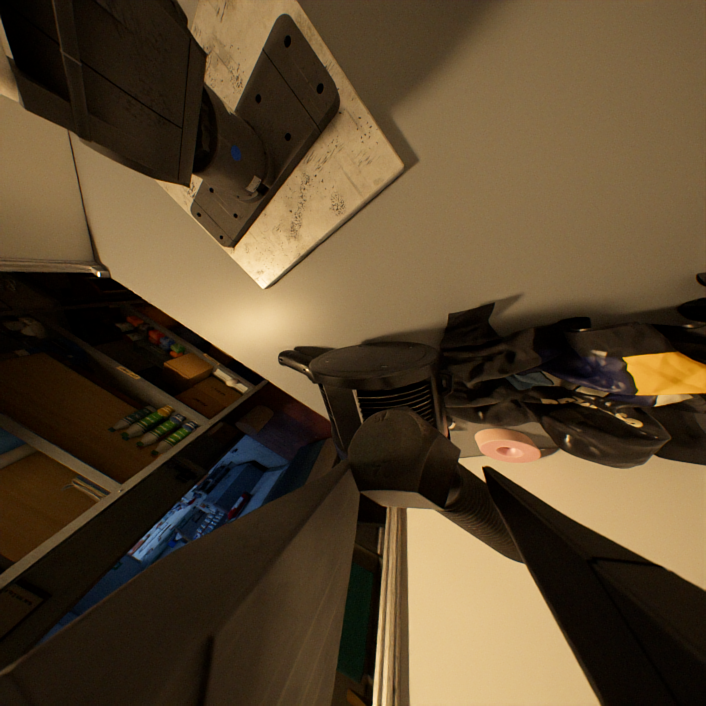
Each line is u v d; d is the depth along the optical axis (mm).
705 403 147
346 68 137
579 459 235
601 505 196
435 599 220
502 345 176
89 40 69
